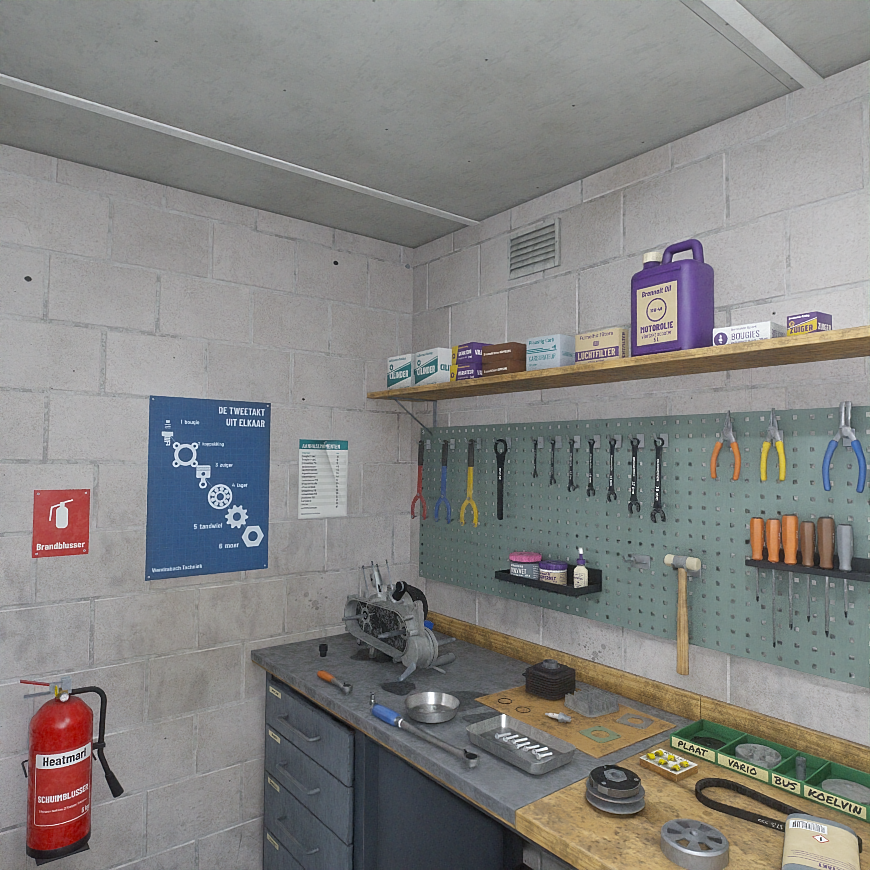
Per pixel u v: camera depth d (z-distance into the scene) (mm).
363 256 2630
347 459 2551
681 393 1782
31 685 1887
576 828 1200
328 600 2491
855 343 1266
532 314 2224
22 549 1877
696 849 1088
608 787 1244
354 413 2581
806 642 1485
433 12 1297
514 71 1493
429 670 2086
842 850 1028
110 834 2002
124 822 2028
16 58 1458
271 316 2372
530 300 2233
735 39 1370
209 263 2240
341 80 1536
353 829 1831
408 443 2743
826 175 1501
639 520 1842
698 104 1623
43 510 1909
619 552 1892
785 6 1269
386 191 2178
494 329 2371
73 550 1955
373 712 1700
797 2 1257
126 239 2070
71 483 1959
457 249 2557
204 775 2184
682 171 1793
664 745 1552
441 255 2637
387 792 1879
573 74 1503
